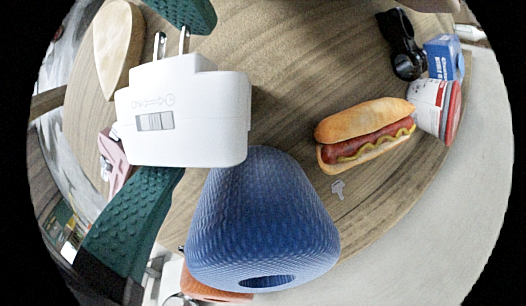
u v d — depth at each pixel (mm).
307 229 57
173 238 202
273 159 111
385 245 156
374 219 181
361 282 134
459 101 59
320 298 151
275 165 103
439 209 108
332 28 102
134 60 75
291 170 106
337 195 201
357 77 128
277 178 88
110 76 62
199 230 58
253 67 114
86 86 63
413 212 153
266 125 139
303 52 113
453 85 53
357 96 138
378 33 103
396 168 208
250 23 95
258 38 103
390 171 207
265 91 125
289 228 55
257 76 118
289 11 92
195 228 64
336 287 154
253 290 77
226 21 90
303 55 114
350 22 99
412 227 137
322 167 130
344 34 106
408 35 70
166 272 328
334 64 120
